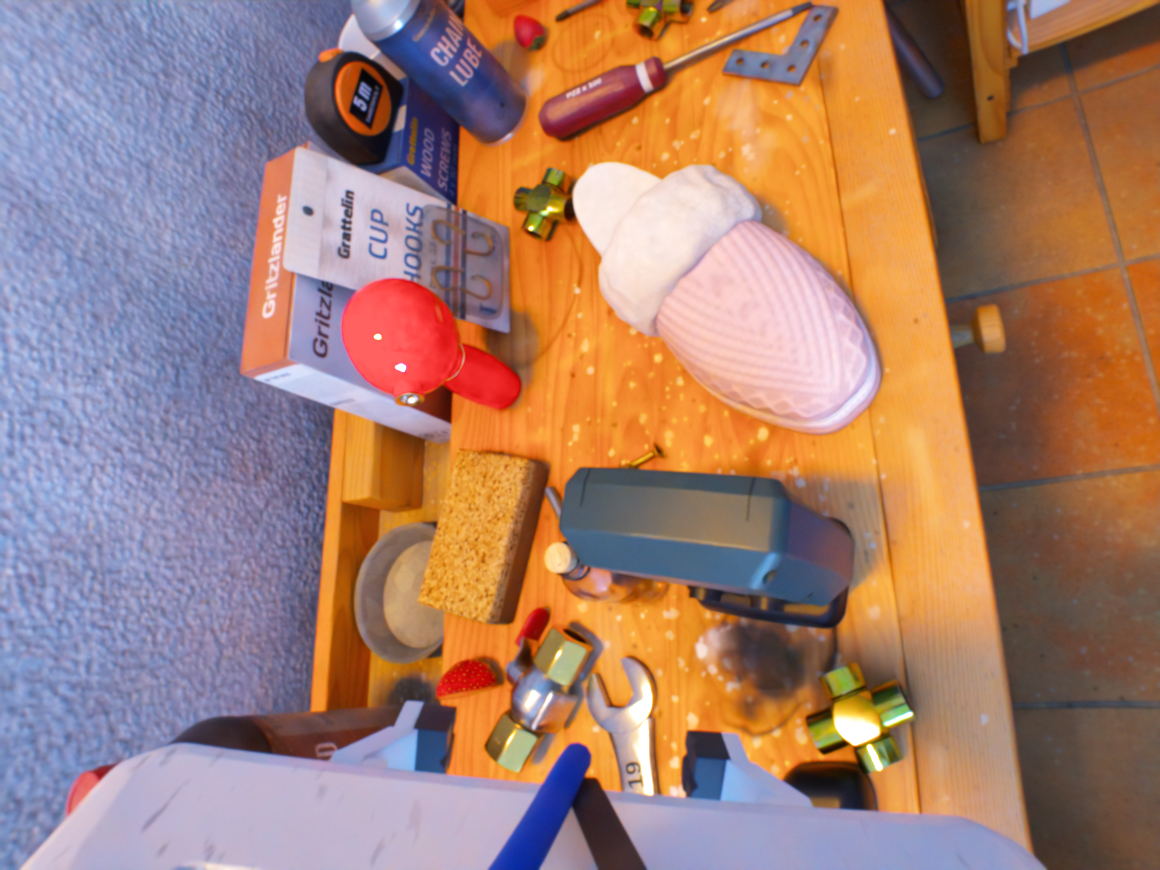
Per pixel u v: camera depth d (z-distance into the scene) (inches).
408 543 23.90
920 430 15.72
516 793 6.38
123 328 20.29
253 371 18.49
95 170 20.33
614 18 23.10
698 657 16.83
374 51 27.01
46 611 17.54
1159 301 42.70
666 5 21.19
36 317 18.26
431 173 24.07
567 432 20.12
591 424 19.80
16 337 17.79
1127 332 43.15
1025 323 46.15
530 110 23.90
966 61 52.12
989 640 14.13
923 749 14.22
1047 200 47.20
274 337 18.19
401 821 5.86
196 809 5.67
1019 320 46.37
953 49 52.82
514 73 24.71
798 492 16.65
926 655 14.61
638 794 6.60
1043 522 43.03
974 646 14.24
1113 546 40.95
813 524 11.60
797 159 18.74
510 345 21.89
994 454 45.26
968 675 14.16
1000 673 13.90
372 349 16.67
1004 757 13.51
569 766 6.19
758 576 10.81
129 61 21.59
